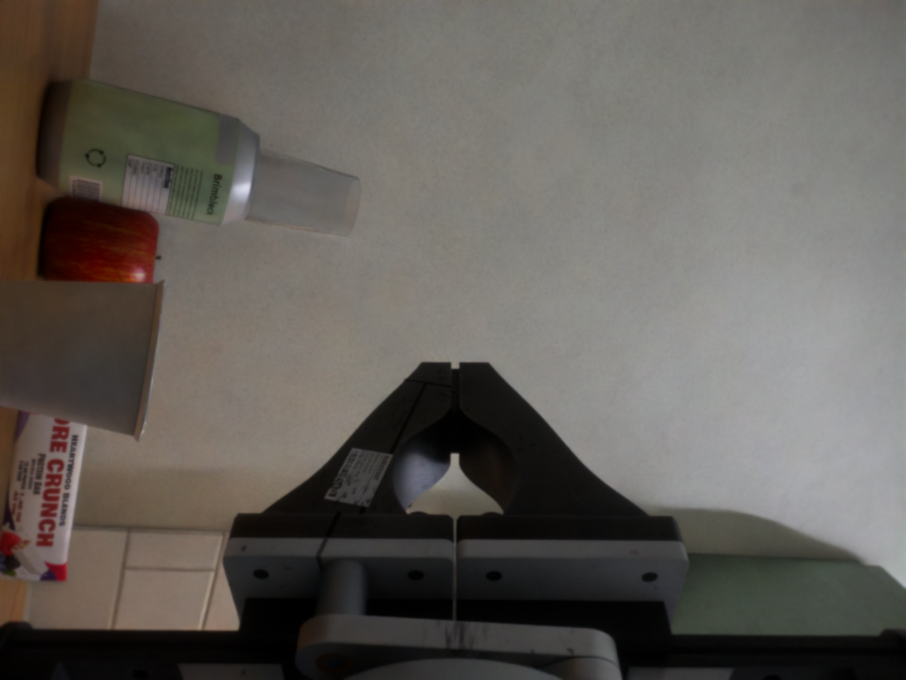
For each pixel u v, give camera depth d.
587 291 0.848
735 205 0.854
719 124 0.800
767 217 0.875
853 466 1.139
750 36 0.764
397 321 0.793
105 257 0.470
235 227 0.697
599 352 0.893
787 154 0.843
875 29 0.804
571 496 0.160
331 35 0.647
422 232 0.755
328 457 0.846
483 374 0.199
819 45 0.792
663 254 0.856
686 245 0.859
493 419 0.183
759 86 0.793
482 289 0.806
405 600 0.143
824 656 0.140
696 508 1.075
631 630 0.138
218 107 0.646
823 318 0.977
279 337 0.761
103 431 0.751
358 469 0.167
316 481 0.164
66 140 0.395
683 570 0.138
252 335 0.752
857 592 1.158
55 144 0.396
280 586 0.142
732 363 0.966
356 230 0.734
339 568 0.135
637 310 0.881
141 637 0.143
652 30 0.730
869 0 0.786
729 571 1.100
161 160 0.413
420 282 0.780
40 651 0.141
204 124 0.426
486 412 0.185
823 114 0.833
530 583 0.140
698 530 1.099
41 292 0.279
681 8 0.729
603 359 0.899
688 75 0.763
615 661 0.125
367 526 0.141
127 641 0.143
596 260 0.832
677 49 0.747
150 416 0.759
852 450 1.121
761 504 1.115
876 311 1.001
